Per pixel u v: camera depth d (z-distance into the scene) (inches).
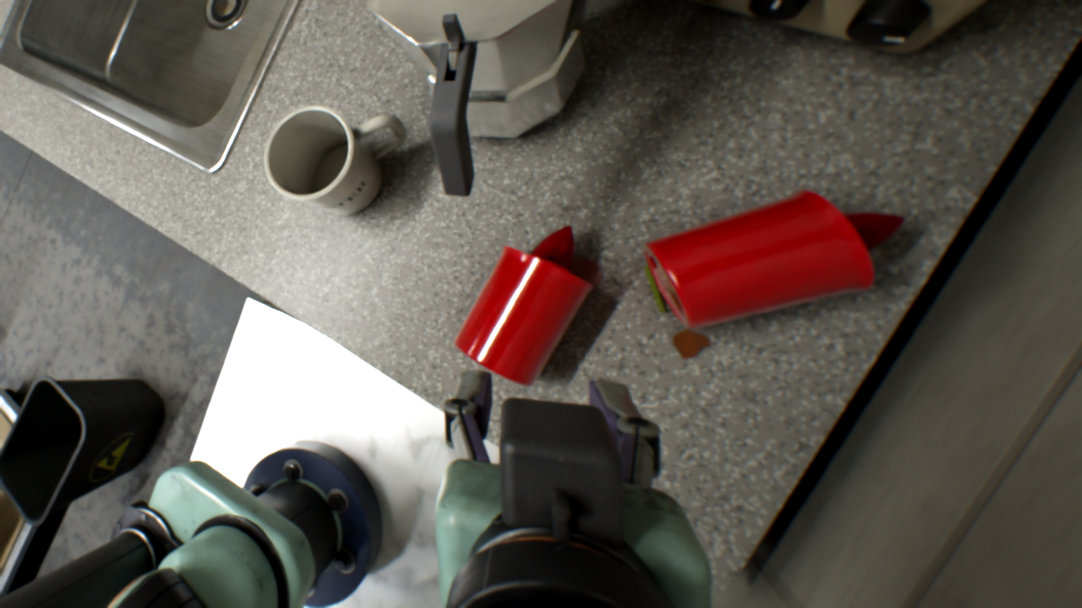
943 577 8.97
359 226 19.25
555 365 15.54
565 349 15.47
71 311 77.81
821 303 12.91
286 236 20.73
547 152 16.47
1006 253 11.47
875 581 10.21
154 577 14.84
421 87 18.83
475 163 17.51
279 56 22.14
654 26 15.51
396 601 22.17
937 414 10.93
